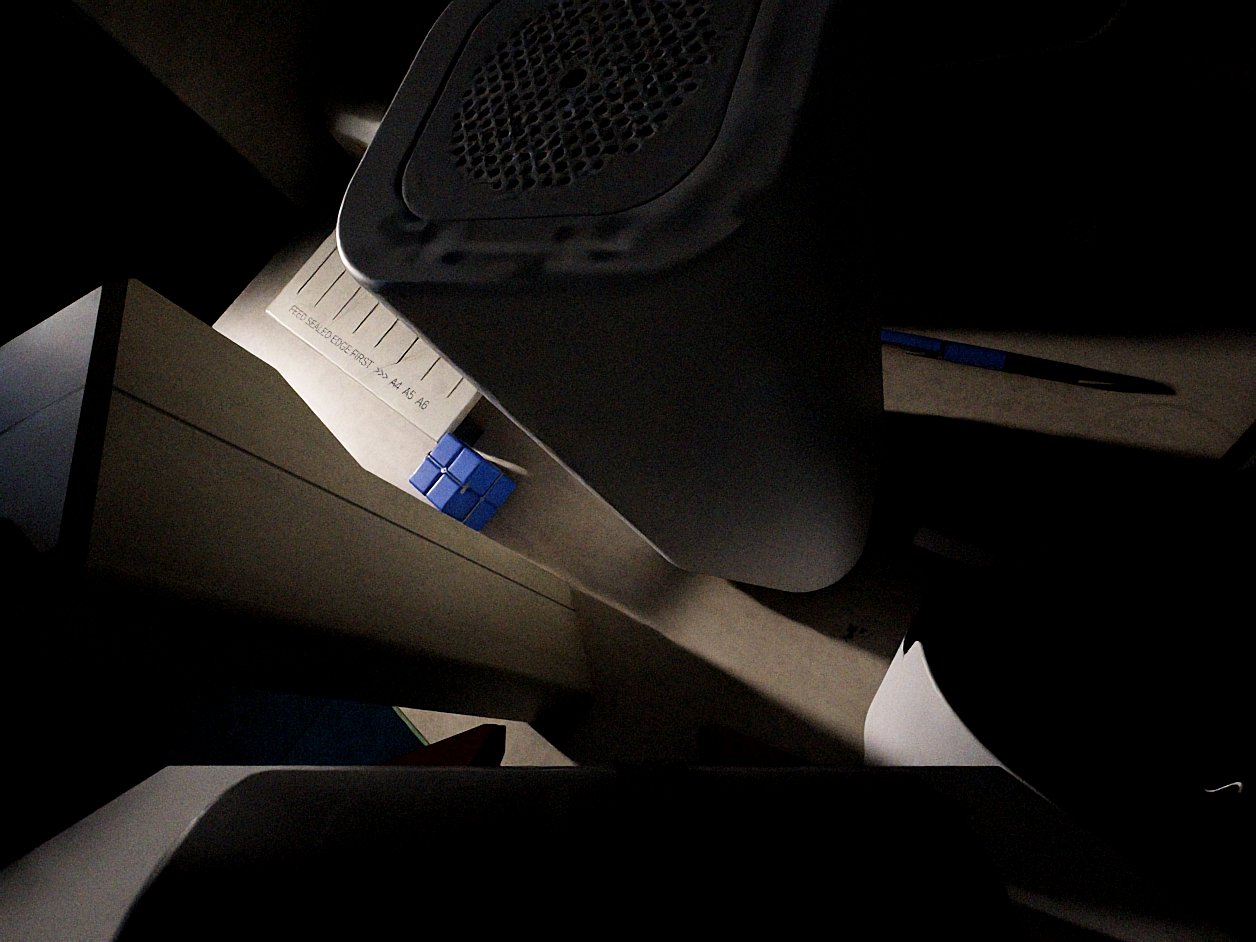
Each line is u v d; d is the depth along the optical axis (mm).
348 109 516
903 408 348
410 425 470
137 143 1140
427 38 175
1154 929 61
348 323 485
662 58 137
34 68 1009
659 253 117
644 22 145
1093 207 350
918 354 354
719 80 129
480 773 58
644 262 117
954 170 394
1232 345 305
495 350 152
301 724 1321
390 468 461
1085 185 357
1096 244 342
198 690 1450
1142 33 386
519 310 132
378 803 51
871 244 193
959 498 321
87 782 1459
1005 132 392
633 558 369
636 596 360
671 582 356
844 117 135
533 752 346
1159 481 294
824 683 310
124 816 76
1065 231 348
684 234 116
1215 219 326
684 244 115
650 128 130
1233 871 230
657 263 116
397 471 457
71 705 1571
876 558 323
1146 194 343
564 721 347
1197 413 299
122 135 1121
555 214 130
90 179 1117
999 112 399
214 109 550
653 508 243
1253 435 281
